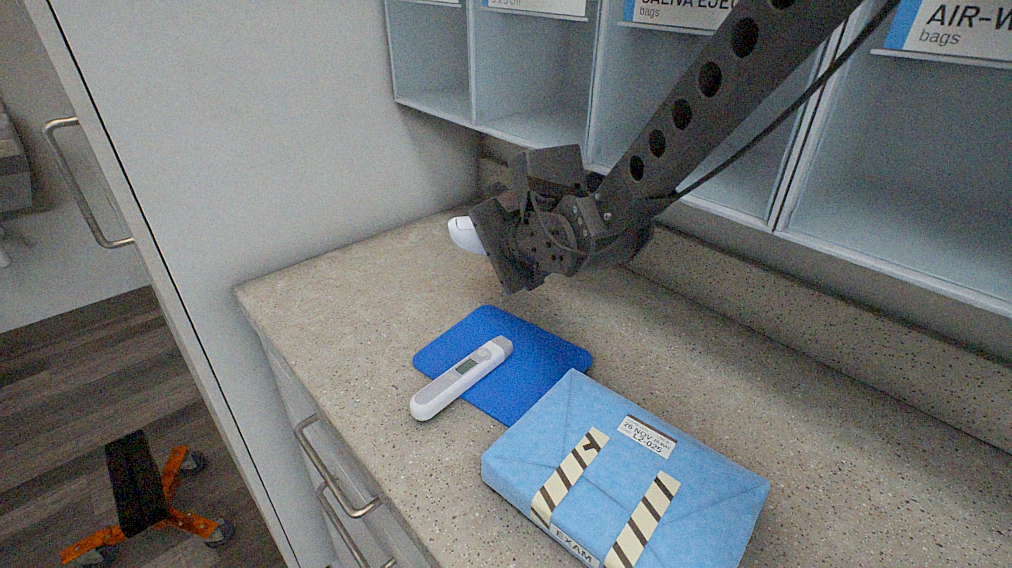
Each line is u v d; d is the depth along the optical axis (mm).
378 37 718
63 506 1361
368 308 671
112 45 521
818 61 339
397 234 852
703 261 657
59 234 1823
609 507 389
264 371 813
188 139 604
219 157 636
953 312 489
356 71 715
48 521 1325
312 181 737
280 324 640
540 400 482
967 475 462
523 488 402
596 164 528
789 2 236
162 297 660
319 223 773
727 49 239
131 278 2046
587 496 397
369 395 538
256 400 825
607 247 374
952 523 422
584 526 377
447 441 488
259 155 669
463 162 930
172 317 679
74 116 555
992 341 475
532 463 421
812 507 433
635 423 458
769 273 596
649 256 722
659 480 408
